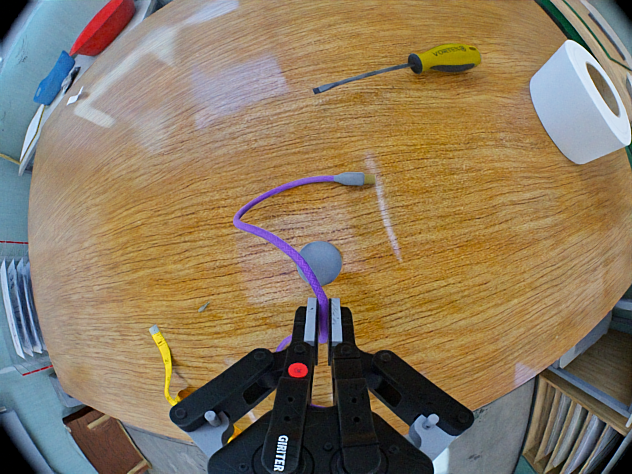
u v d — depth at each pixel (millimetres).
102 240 267
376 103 235
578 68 108
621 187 182
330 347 118
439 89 229
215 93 257
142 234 256
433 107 229
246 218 242
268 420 75
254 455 59
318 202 235
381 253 227
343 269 230
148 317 250
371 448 58
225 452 59
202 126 255
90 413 802
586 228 196
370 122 235
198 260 245
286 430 67
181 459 976
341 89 240
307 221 236
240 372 94
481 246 217
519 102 217
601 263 188
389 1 242
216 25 269
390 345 221
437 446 64
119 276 259
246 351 235
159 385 245
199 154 253
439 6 234
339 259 166
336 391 88
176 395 242
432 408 76
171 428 241
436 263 221
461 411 71
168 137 260
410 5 239
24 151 531
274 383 106
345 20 246
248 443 64
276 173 241
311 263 168
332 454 62
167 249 251
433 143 227
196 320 242
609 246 186
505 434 786
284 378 90
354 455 56
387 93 235
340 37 245
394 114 233
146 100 272
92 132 288
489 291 213
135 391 250
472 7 229
